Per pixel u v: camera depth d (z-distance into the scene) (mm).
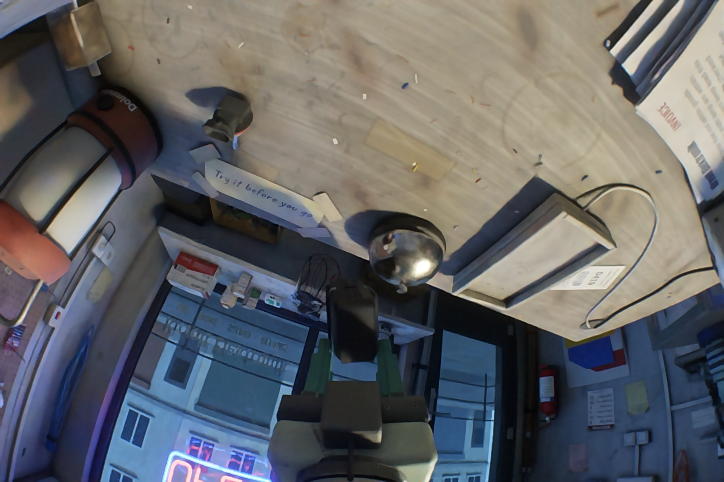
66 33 94
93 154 153
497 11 101
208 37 137
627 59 85
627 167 147
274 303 1480
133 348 1123
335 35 133
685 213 149
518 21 102
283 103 180
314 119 188
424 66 141
